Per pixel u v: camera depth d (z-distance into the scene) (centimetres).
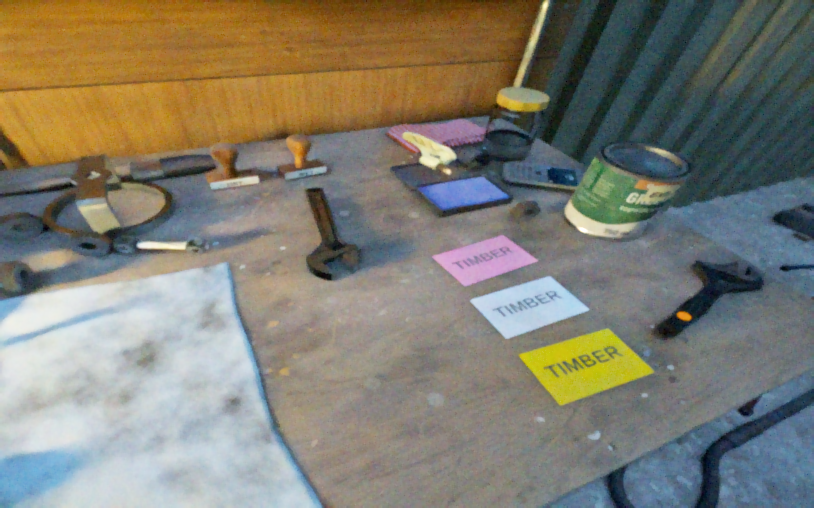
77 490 28.5
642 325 43.7
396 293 44.7
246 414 33.4
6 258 44.7
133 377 35.1
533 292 46.0
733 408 37.0
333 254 46.8
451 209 55.2
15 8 45.6
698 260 51.0
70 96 54.0
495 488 30.6
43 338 37.4
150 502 28.3
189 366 36.3
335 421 33.5
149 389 34.4
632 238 54.8
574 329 42.6
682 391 37.9
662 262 51.9
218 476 29.8
